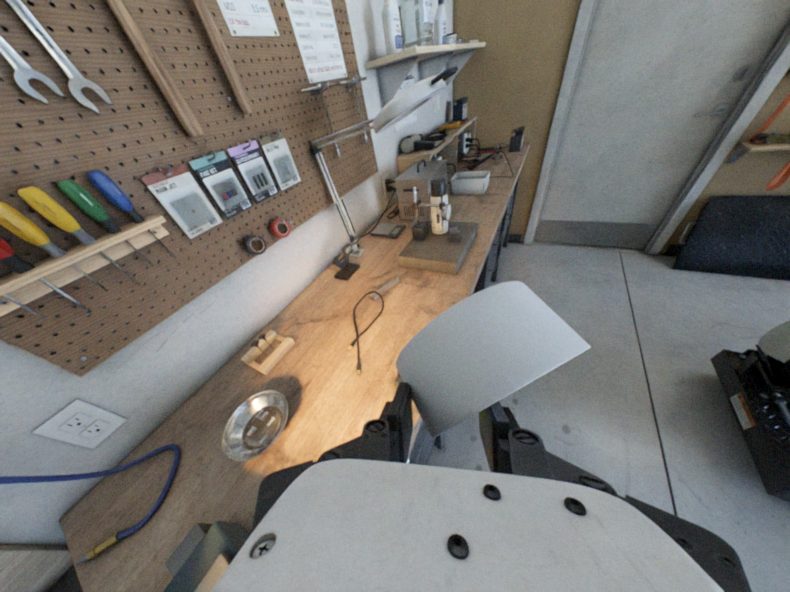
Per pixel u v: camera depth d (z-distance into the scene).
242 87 0.562
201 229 0.582
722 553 0.058
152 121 0.495
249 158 0.639
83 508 0.501
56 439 0.469
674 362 1.314
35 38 0.357
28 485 0.453
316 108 0.801
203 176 0.560
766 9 1.135
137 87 0.453
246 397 0.626
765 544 0.830
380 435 0.100
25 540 0.464
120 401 0.542
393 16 0.879
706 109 1.397
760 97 1.257
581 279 1.888
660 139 1.554
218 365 0.718
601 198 1.897
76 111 0.401
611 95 1.527
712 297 1.559
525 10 1.431
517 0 1.421
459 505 0.057
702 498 0.934
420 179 1.040
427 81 0.516
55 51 0.357
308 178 0.831
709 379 1.224
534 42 1.497
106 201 0.449
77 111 0.401
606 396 1.256
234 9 0.555
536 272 2.043
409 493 0.062
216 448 0.541
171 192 0.517
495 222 1.044
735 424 1.077
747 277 1.619
